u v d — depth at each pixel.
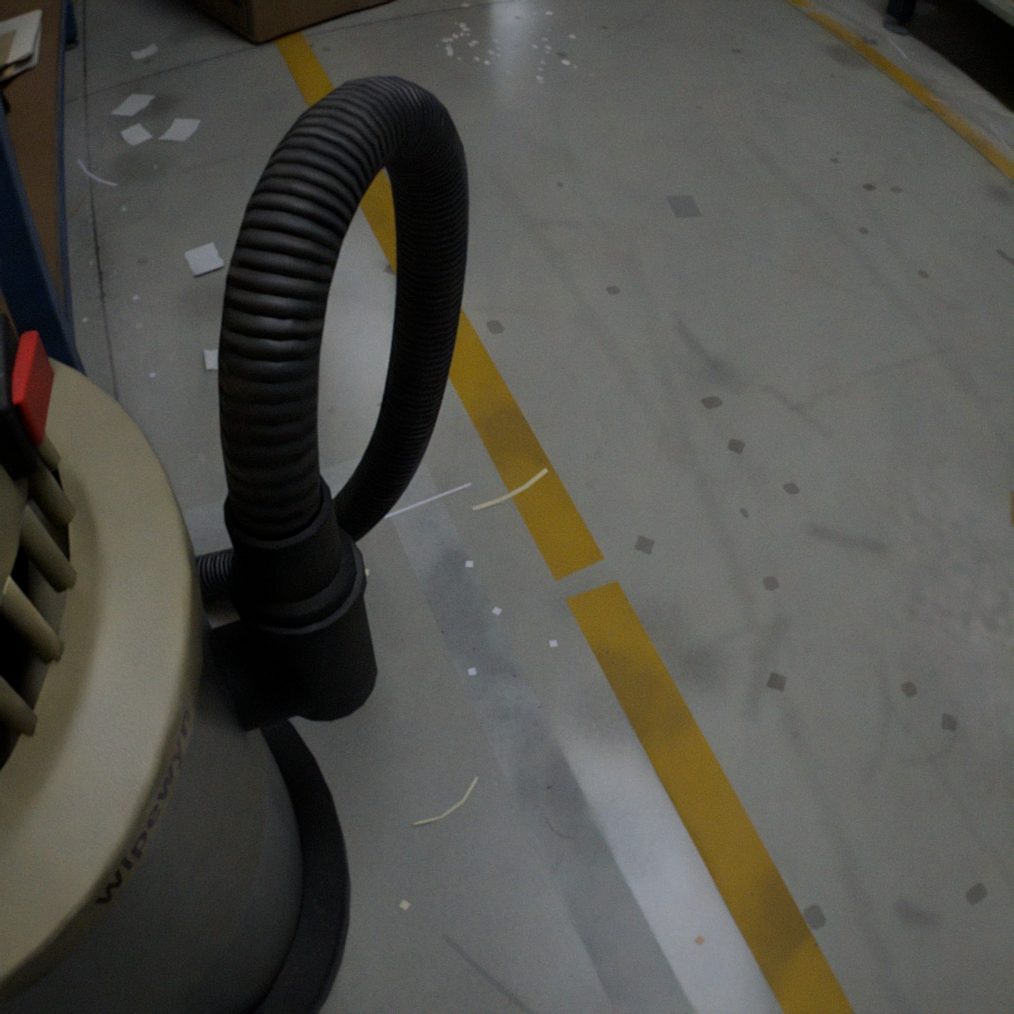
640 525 0.878
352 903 0.659
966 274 1.140
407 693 0.768
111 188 1.185
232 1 1.419
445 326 0.505
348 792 0.714
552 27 1.494
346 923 0.571
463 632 0.804
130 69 1.409
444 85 1.351
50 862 0.262
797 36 1.548
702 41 1.494
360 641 0.435
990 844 0.689
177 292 1.052
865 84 1.451
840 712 0.768
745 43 1.505
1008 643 0.810
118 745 0.290
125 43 1.480
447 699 0.767
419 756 0.735
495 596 0.827
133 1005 0.349
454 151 0.394
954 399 0.998
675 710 0.767
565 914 0.661
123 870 0.277
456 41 1.448
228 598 0.814
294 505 0.350
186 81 1.370
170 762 0.300
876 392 0.996
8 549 0.260
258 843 0.437
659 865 0.687
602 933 0.652
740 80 1.412
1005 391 1.011
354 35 1.461
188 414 0.939
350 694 0.457
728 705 0.771
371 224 1.132
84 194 1.178
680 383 0.989
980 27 1.727
